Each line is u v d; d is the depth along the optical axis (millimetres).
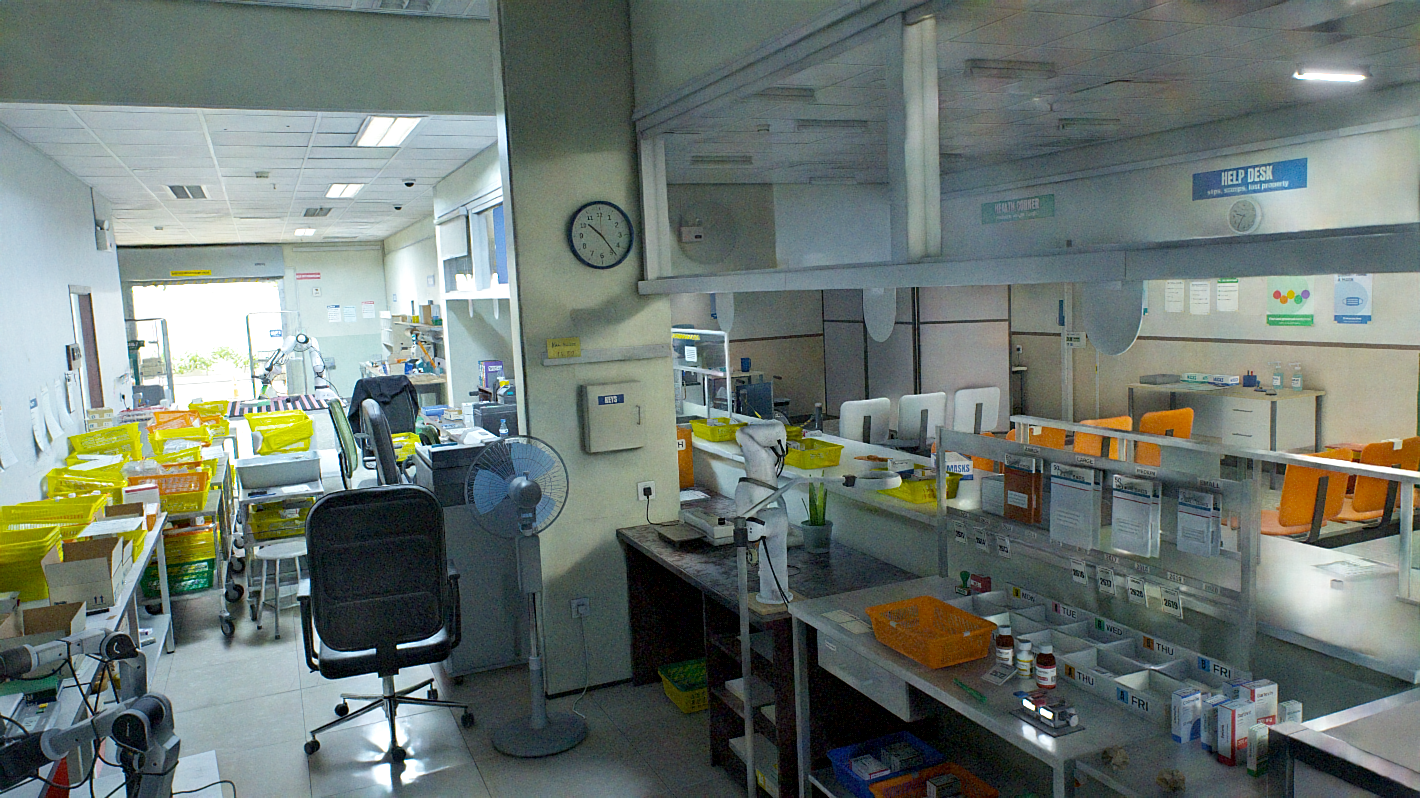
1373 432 7935
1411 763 2014
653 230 4585
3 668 2108
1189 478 2475
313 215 12465
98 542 4045
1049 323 11057
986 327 10139
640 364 4668
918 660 2692
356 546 3873
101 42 5211
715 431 5421
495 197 7311
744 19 3505
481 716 4476
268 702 4755
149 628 5236
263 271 17355
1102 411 10468
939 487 3400
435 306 12879
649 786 3779
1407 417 7692
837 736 3434
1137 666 2481
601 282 4561
